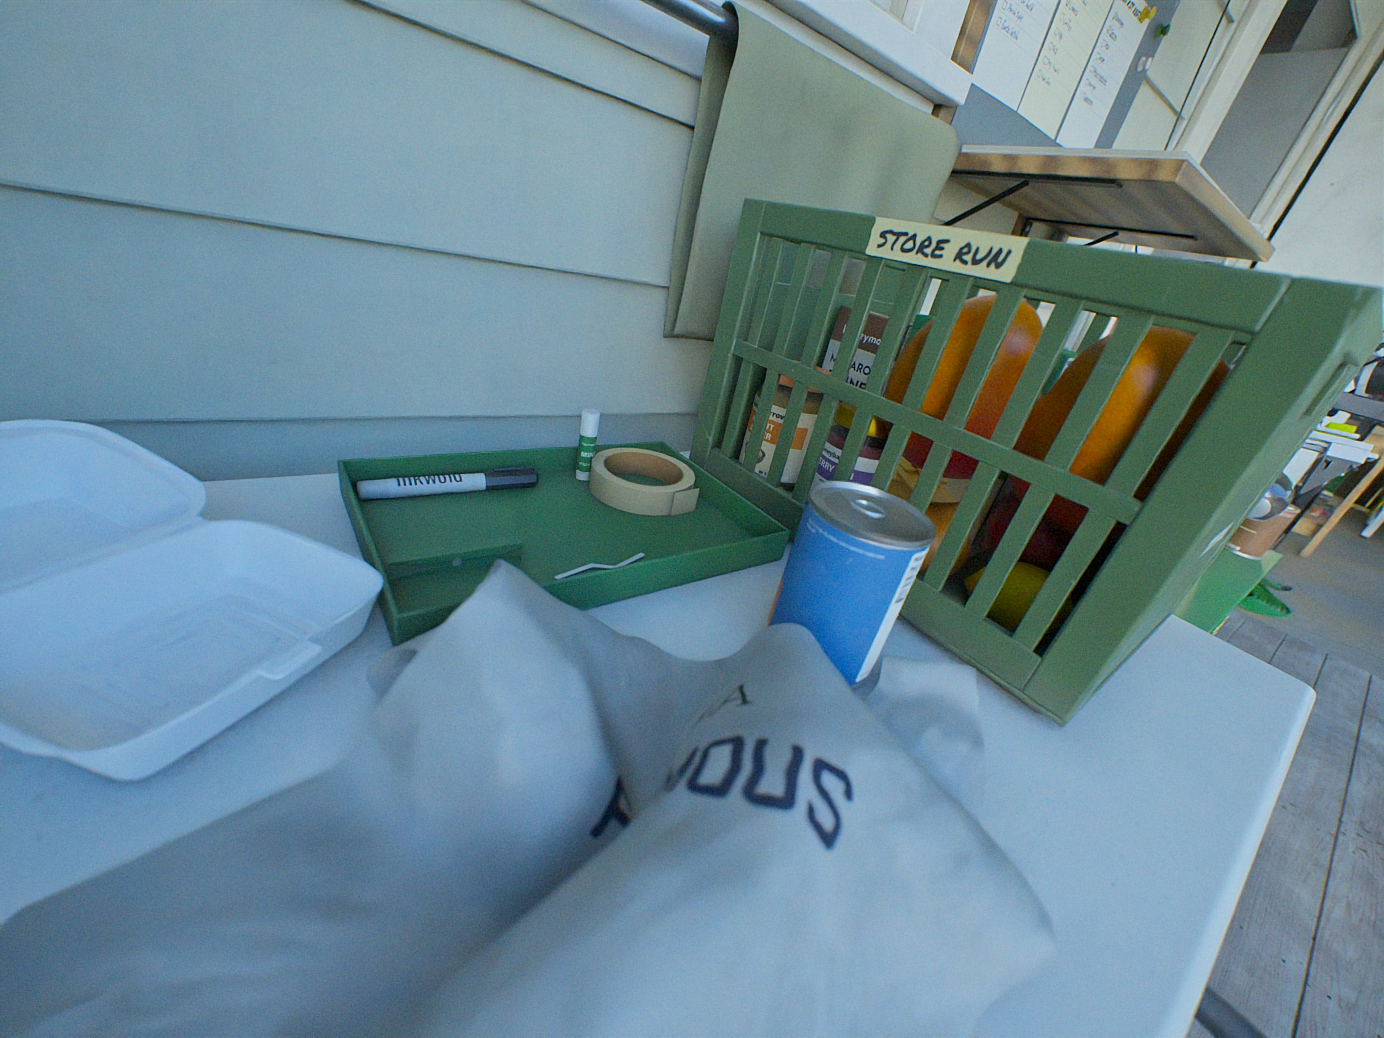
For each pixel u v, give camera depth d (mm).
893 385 423
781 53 515
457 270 537
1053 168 663
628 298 654
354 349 515
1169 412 280
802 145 578
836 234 412
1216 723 393
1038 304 568
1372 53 1563
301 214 445
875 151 633
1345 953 1187
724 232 573
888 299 657
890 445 405
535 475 484
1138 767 336
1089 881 261
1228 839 301
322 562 308
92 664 250
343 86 428
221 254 436
